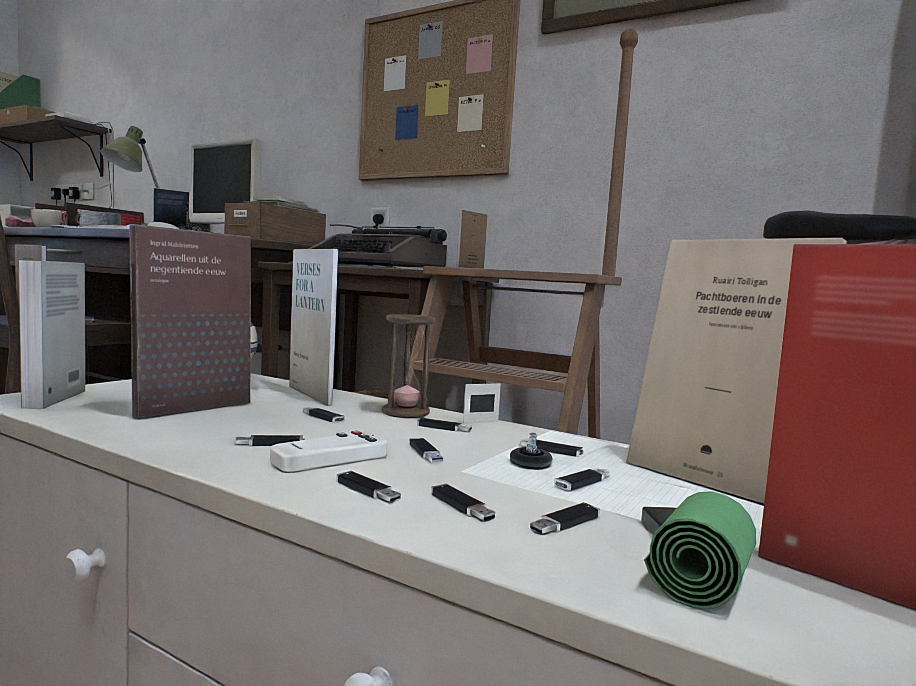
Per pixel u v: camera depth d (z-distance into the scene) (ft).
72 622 2.024
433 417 2.515
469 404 2.443
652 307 5.458
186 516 1.666
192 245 2.302
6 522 2.225
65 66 10.101
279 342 7.927
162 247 2.213
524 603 1.138
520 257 6.090
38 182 10.784
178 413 2.326
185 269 2.288
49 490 2.047
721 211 5.116
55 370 2.348
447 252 6.525
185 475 1.653
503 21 5.979
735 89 5.003
